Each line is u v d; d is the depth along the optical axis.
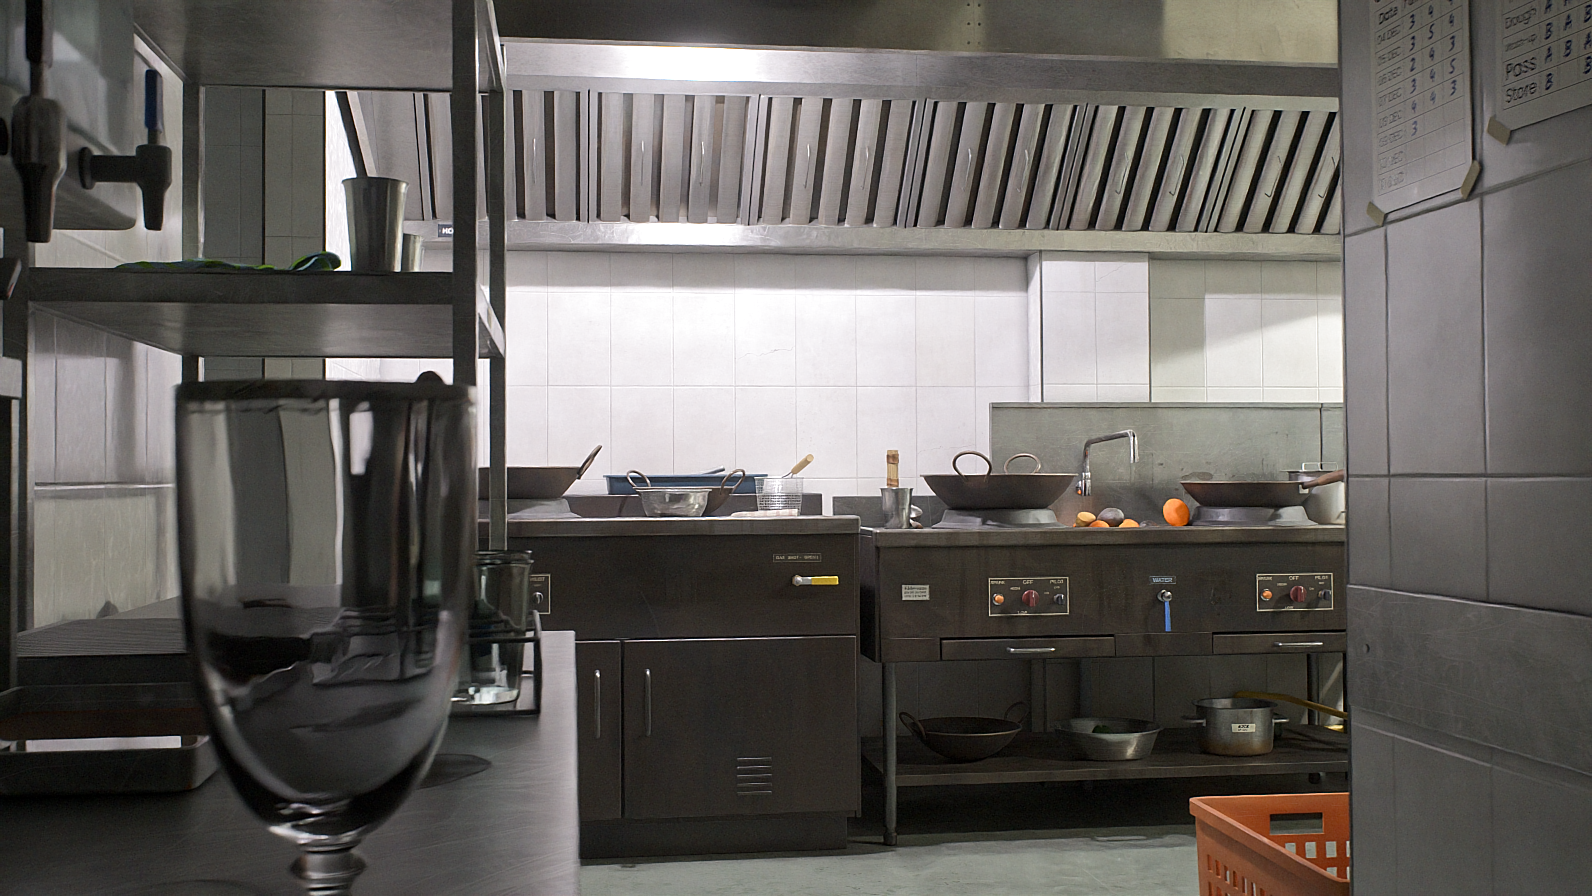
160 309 1.704
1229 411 5.179
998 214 5.092
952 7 4.028
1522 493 1.609
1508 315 1.632
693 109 4.724
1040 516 4.533
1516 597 1.620
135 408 2.199
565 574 4.154
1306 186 5.144
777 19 3.966
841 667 4.224
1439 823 1.765
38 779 0.724
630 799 4.140
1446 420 1.749
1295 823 4.576
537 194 4.820
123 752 0.729
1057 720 4.741
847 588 4.255
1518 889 1.618
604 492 5.091
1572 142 1.527
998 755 4.637
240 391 0.409
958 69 4.719
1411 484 1.822
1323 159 5.037
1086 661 5.064
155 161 1.248
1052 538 4.358
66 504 1.898
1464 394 1.713
